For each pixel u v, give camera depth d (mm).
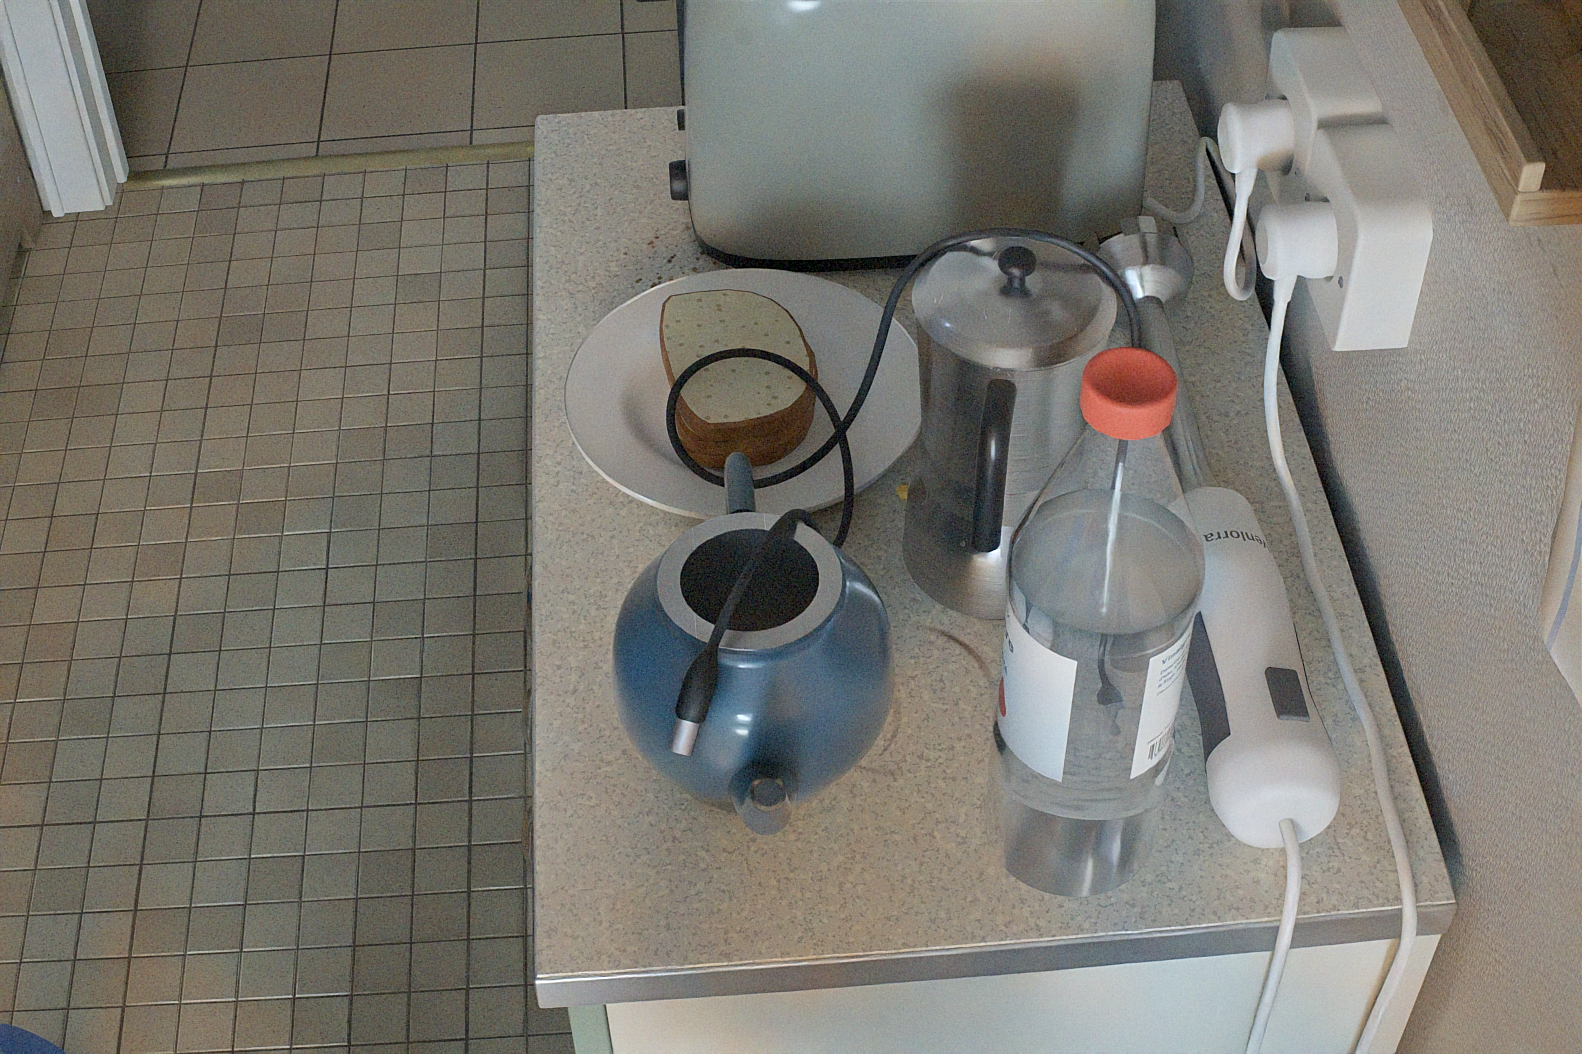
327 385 2498
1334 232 1030
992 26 1161
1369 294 1019
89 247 2685
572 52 2941
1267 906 978
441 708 2172
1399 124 1029
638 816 1021
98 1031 1922
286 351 2540
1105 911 979
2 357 2550
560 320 1260
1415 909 969
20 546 2335
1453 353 980
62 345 2559
